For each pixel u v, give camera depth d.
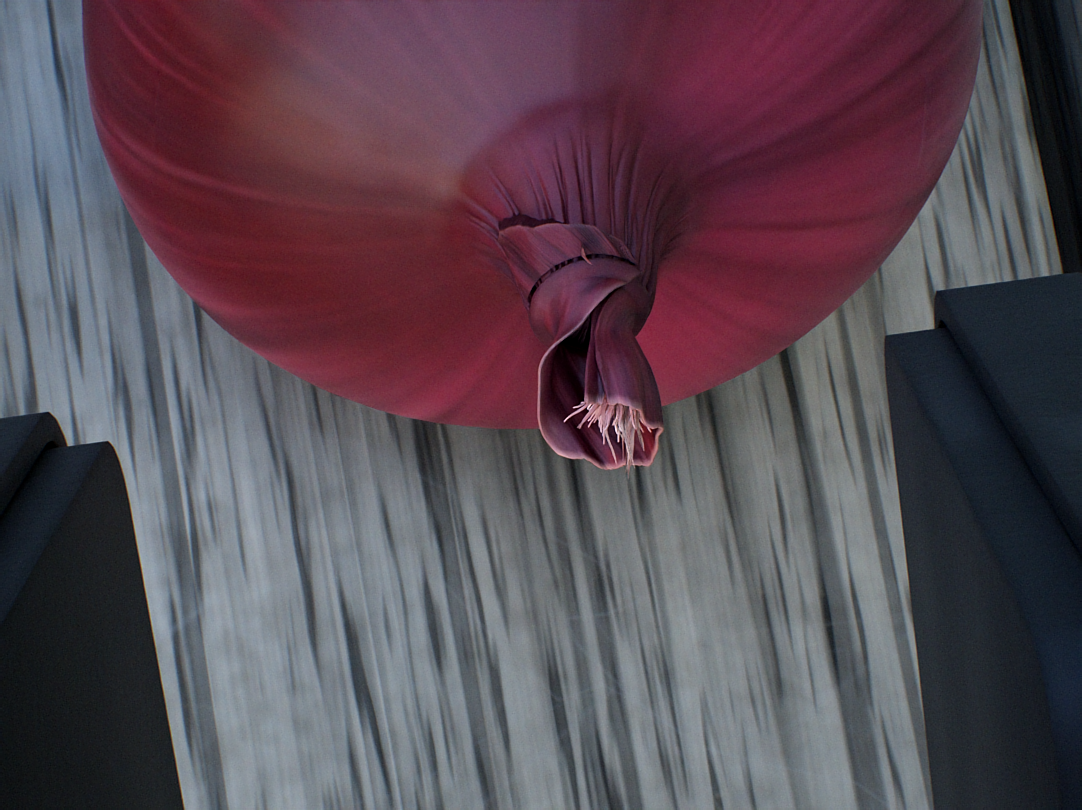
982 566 0.083
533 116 0.241
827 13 0.245
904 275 0.310
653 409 0.234
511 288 0.251
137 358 0.292
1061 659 0.072
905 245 0.310
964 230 0.312
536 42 0.239
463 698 0.292
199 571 0.289
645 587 0.298
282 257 0.253
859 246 0.264
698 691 0.297
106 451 0.105
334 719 0.289
